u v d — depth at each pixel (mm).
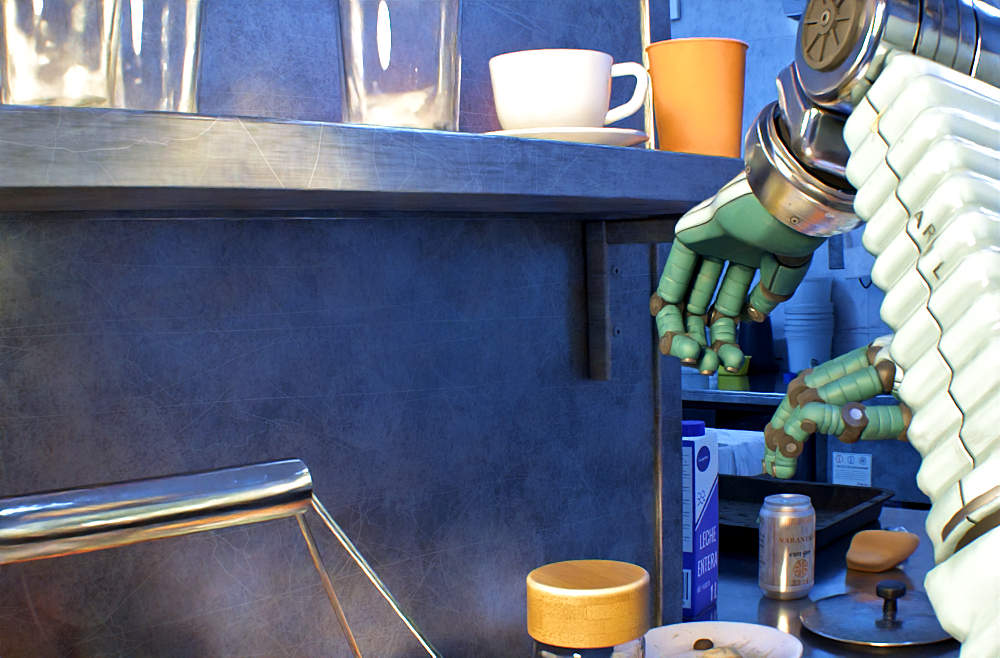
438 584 939
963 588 311
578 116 770
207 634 775
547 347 1035
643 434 1144
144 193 576
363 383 878
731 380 4238
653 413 1156
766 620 1278
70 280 699
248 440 801
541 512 1032
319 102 843
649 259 1147
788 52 4514
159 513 339
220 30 777
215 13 774
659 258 1149
